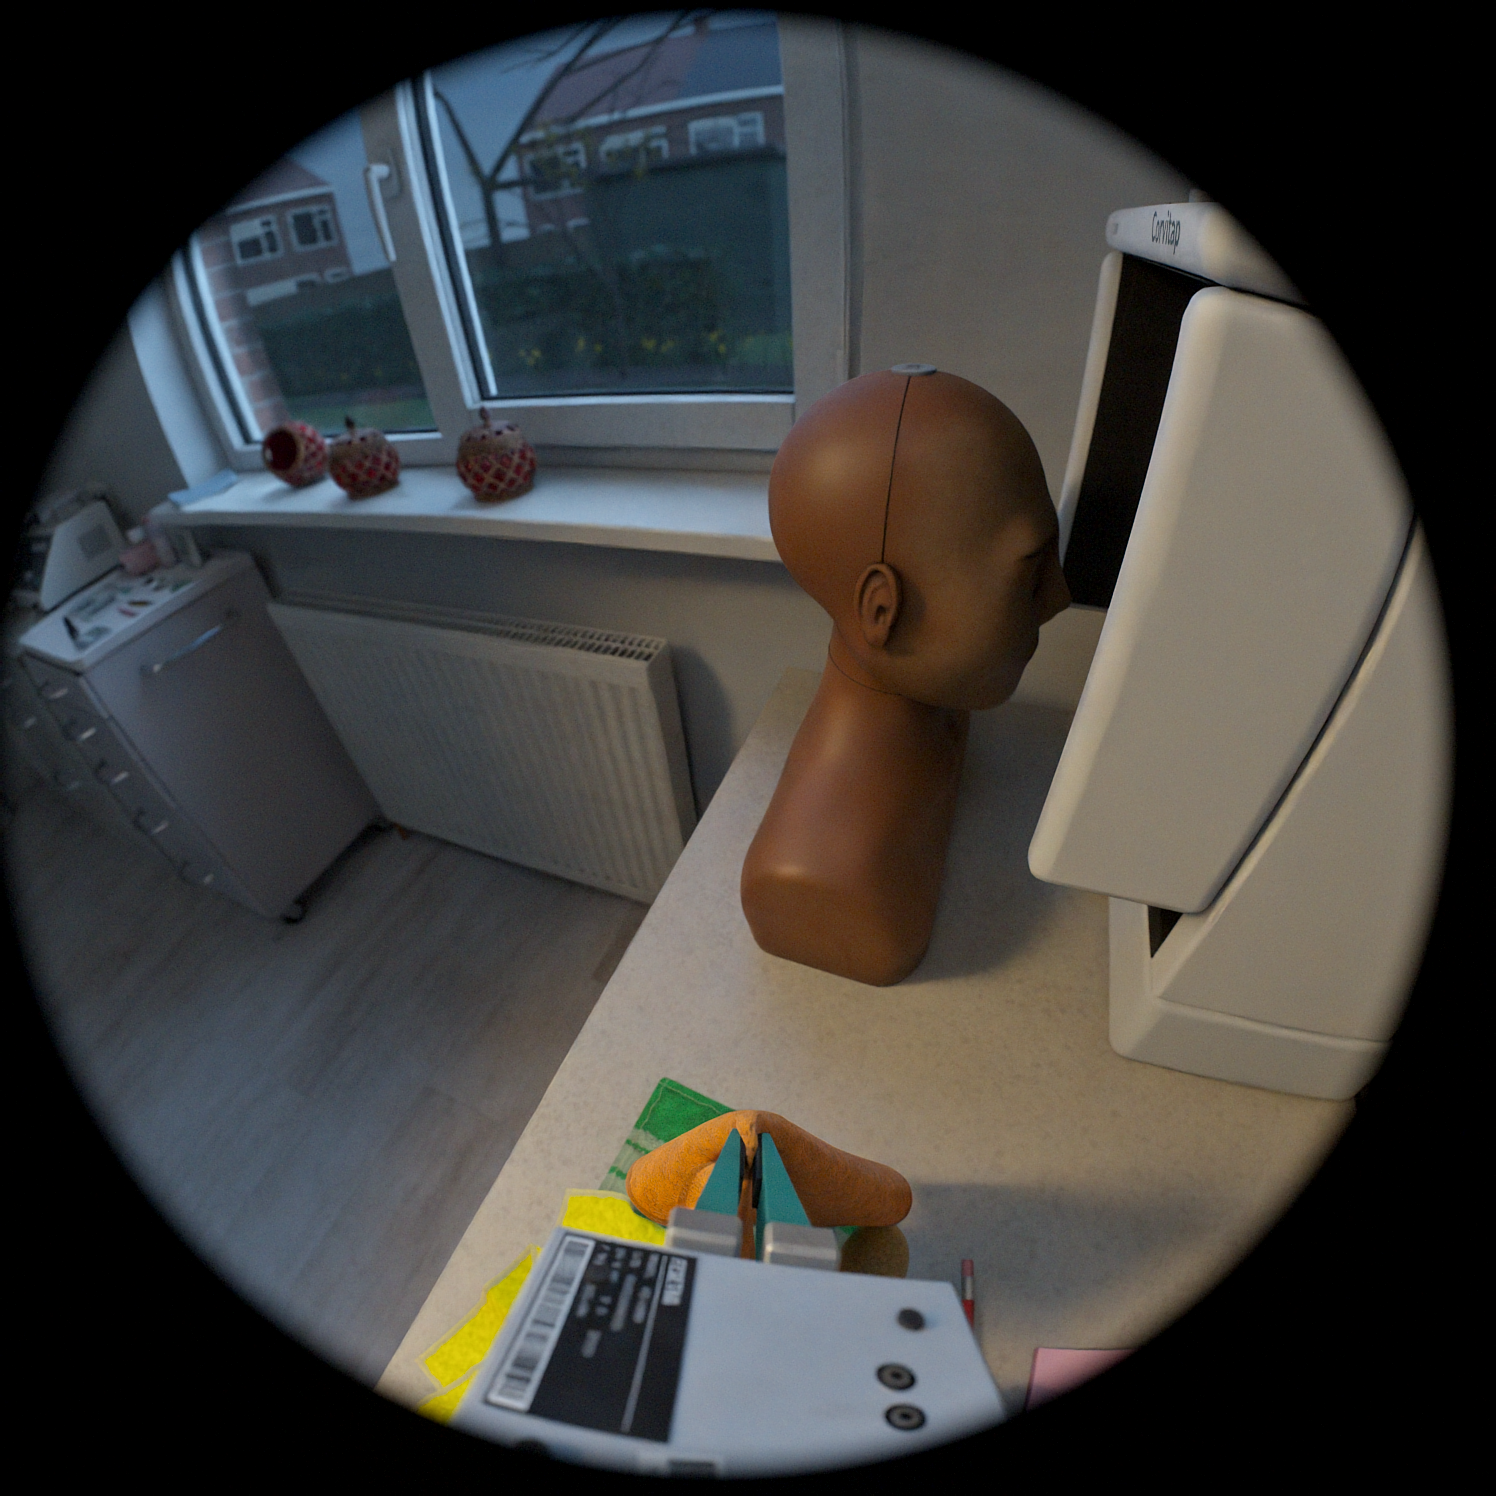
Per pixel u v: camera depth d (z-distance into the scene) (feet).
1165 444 0.663
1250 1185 1.150
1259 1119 1.256
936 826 1.651
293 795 4.640
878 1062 1.493
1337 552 0.626
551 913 4.872
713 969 1.722
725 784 2.267
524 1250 1.223
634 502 2.677
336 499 3.235
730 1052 1.545
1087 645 2.390
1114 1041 1.381
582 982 4.404
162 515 3.722
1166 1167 1.225
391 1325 2.839
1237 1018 1.167
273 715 4.374
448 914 4.936
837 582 1.329
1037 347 1.844
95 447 4.139
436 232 2.631
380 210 2.406
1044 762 2.214
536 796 4.016
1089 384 1.480
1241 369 0.567
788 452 1.296
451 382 3.019
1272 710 0.772
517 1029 4.167
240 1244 3.101
